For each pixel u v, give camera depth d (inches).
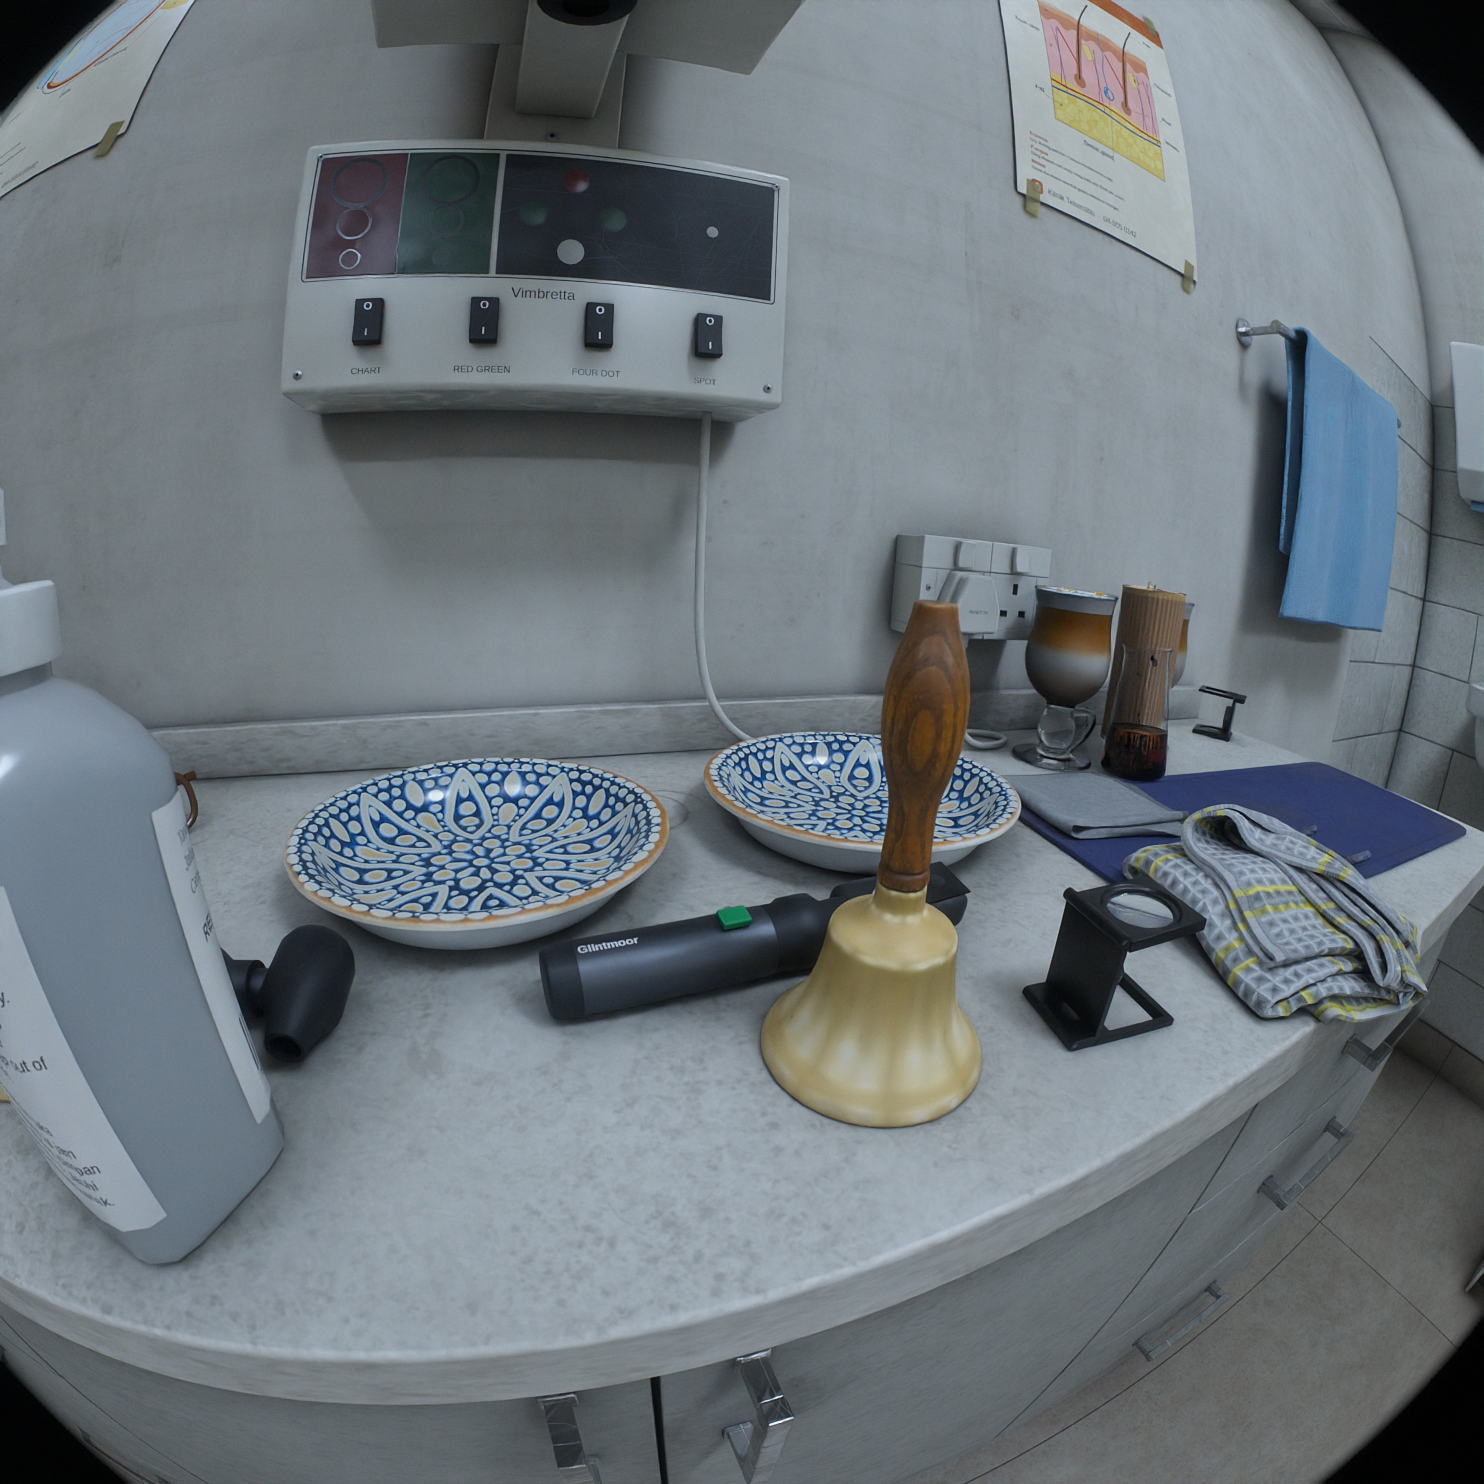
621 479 19.28
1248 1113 11.40
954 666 7.19
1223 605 29.41
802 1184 6.91
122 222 11.63
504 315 13.99
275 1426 5.67
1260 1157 13.66
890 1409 10.81
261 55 11.04
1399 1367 11.03
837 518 21.74
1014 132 19.00
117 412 13.73
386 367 13.51
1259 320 25.43
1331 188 25.07
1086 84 18.95
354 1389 4.36
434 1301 5.05
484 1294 5.24
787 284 18.88
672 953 9.71
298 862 10.95
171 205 12.16
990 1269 9.04
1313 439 24.57
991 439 22.64
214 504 15.66
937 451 22.13
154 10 6.93
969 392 21.83
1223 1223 15.14
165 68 9.50
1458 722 37.46
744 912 10.30
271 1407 5.48
